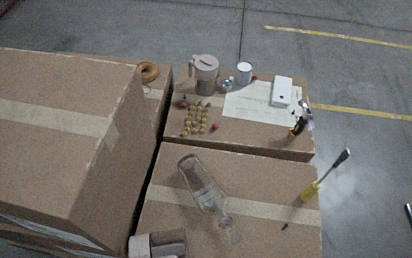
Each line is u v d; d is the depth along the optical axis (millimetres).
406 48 2077
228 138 964
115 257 882
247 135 973
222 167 900
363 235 1265
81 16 2209
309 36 2109
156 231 781
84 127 540
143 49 1984
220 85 1108
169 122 999
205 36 2082
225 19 2209
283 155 971
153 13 2238
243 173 889
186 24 2162
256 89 1098
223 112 1029
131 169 727
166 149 934
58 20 2180
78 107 568
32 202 450
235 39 2069
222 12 2264
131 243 683
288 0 2395
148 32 2096
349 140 1573
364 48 2052
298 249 759
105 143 541
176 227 789
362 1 2450
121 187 674
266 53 1985
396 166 1479
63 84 604
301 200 841
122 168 659
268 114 1028
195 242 767
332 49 2029
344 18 2271
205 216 808
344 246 1237
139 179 816
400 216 1317
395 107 1724
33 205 448
